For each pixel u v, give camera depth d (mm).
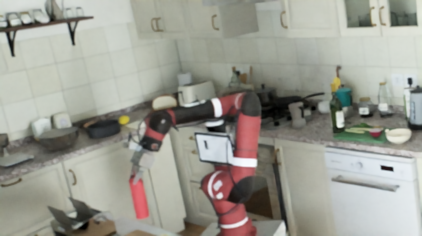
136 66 4498
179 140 4109
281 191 3622
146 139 2343
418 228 2973
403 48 3455
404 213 2989
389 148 2950
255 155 2570
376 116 3574
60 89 4028
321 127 3468
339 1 3208
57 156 3479
